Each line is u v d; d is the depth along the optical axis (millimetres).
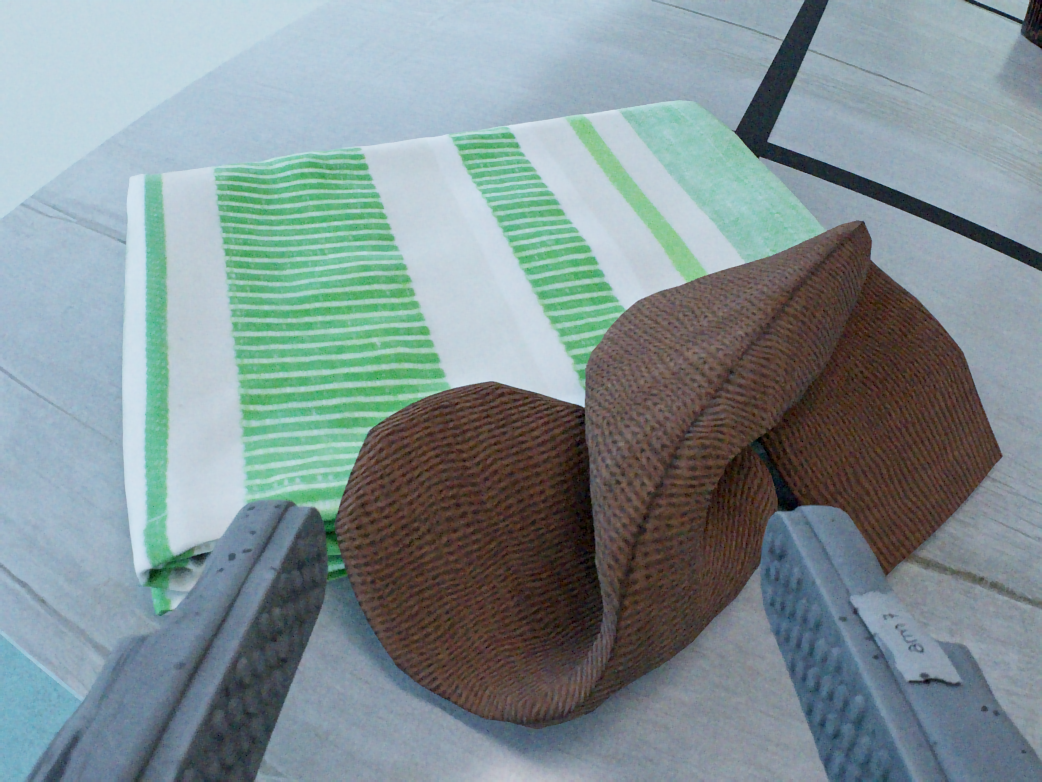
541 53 380
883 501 196
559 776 159
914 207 312
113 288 251
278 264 242
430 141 294
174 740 65
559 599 177
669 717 169
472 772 158
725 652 180
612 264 255
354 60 366
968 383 213
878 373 210
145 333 206
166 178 255
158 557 162
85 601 177
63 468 202
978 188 330
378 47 377
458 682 163
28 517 191
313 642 176
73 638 170
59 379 223
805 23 442
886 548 190
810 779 158
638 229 269
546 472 179
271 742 159
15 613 172
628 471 150
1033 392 243
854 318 223
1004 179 340
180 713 69
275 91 344
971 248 296
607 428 163
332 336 223
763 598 113
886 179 325
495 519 173
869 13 474
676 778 159
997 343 258
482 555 172
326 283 238
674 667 177
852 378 209
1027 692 171
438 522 169
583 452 183
